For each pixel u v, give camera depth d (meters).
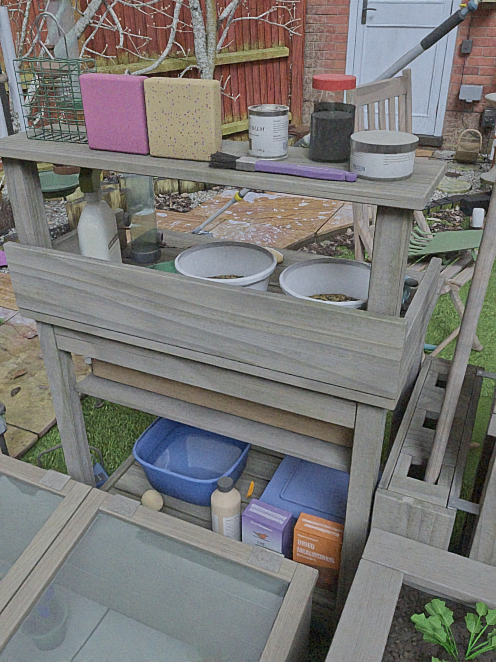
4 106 1.366
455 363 0.973
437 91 5.249
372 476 1.050
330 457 1.127
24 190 1.085
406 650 0.874
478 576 0.923
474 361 2.469
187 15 4.647
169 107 0.904
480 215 3.627
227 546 1.132
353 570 1.185
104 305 1.105
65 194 1.545
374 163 0.819
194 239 1.540
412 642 0.882
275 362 0.997
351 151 0.852
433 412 1.266
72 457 1.415
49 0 1.224
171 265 1.242
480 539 1.014
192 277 1.007
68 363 1.303
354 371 0.939
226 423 1.217
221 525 1.347
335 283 1.112
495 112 5.070
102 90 0.940
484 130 5.196
